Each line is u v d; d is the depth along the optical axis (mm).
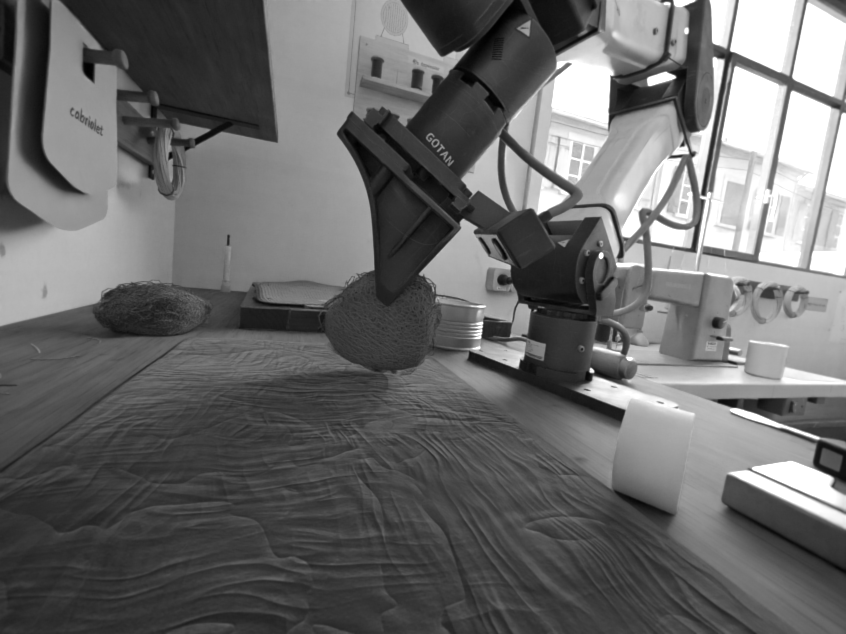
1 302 389
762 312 1733
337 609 100
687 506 173
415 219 255
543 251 228
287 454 175
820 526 145
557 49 310
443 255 1188
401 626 97
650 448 157
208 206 963
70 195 410
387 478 164
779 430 297
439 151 251
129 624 90
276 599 101
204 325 462
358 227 1091
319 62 1002
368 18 1026
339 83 1025
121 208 646
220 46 509
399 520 138
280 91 982
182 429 188
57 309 486
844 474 218
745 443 261
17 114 324
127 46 535
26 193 342
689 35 375
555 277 320
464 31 222
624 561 129
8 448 161
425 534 132
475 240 1217
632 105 429
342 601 102
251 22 449
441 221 253
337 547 121
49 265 463
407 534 131
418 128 253
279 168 1004
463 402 274
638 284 1016
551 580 117
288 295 593
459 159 258
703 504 176
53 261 470
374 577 111
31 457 153
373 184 240
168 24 471
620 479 165
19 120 327
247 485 149
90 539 113
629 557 131
